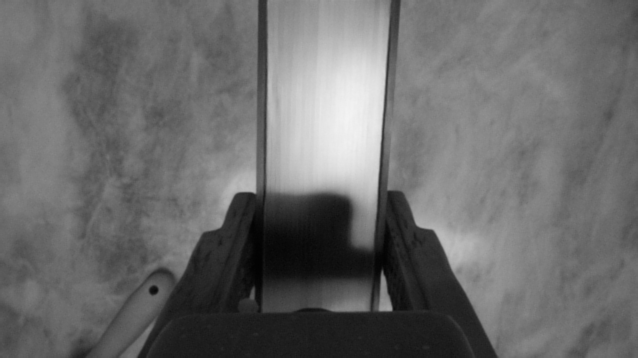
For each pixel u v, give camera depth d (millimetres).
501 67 297
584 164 310
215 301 80
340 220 109
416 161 308
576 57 296
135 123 299
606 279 327
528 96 301
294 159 106
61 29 287
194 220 313
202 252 94
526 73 298
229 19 287
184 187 308
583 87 300
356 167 106
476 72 297
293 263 111
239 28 289
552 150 308
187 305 77
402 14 289
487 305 329
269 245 110
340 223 109
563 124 305
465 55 295
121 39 289
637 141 308
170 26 288
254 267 110
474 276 325
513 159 309
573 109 303
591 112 303
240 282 94
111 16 286
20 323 325
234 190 309
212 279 85
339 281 112
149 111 298
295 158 106
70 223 311
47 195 307
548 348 337
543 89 300
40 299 322
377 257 108
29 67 291
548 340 336
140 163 304
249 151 304
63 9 284
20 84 293
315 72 102
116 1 284
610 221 319
